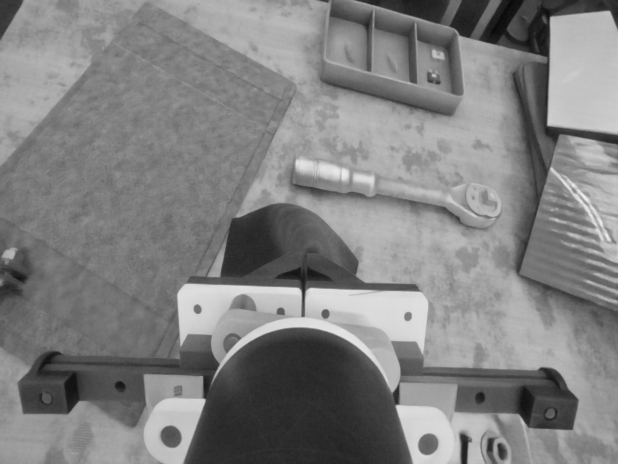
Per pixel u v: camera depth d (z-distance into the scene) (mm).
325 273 156
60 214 321
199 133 378
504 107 476
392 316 110
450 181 413
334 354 75
